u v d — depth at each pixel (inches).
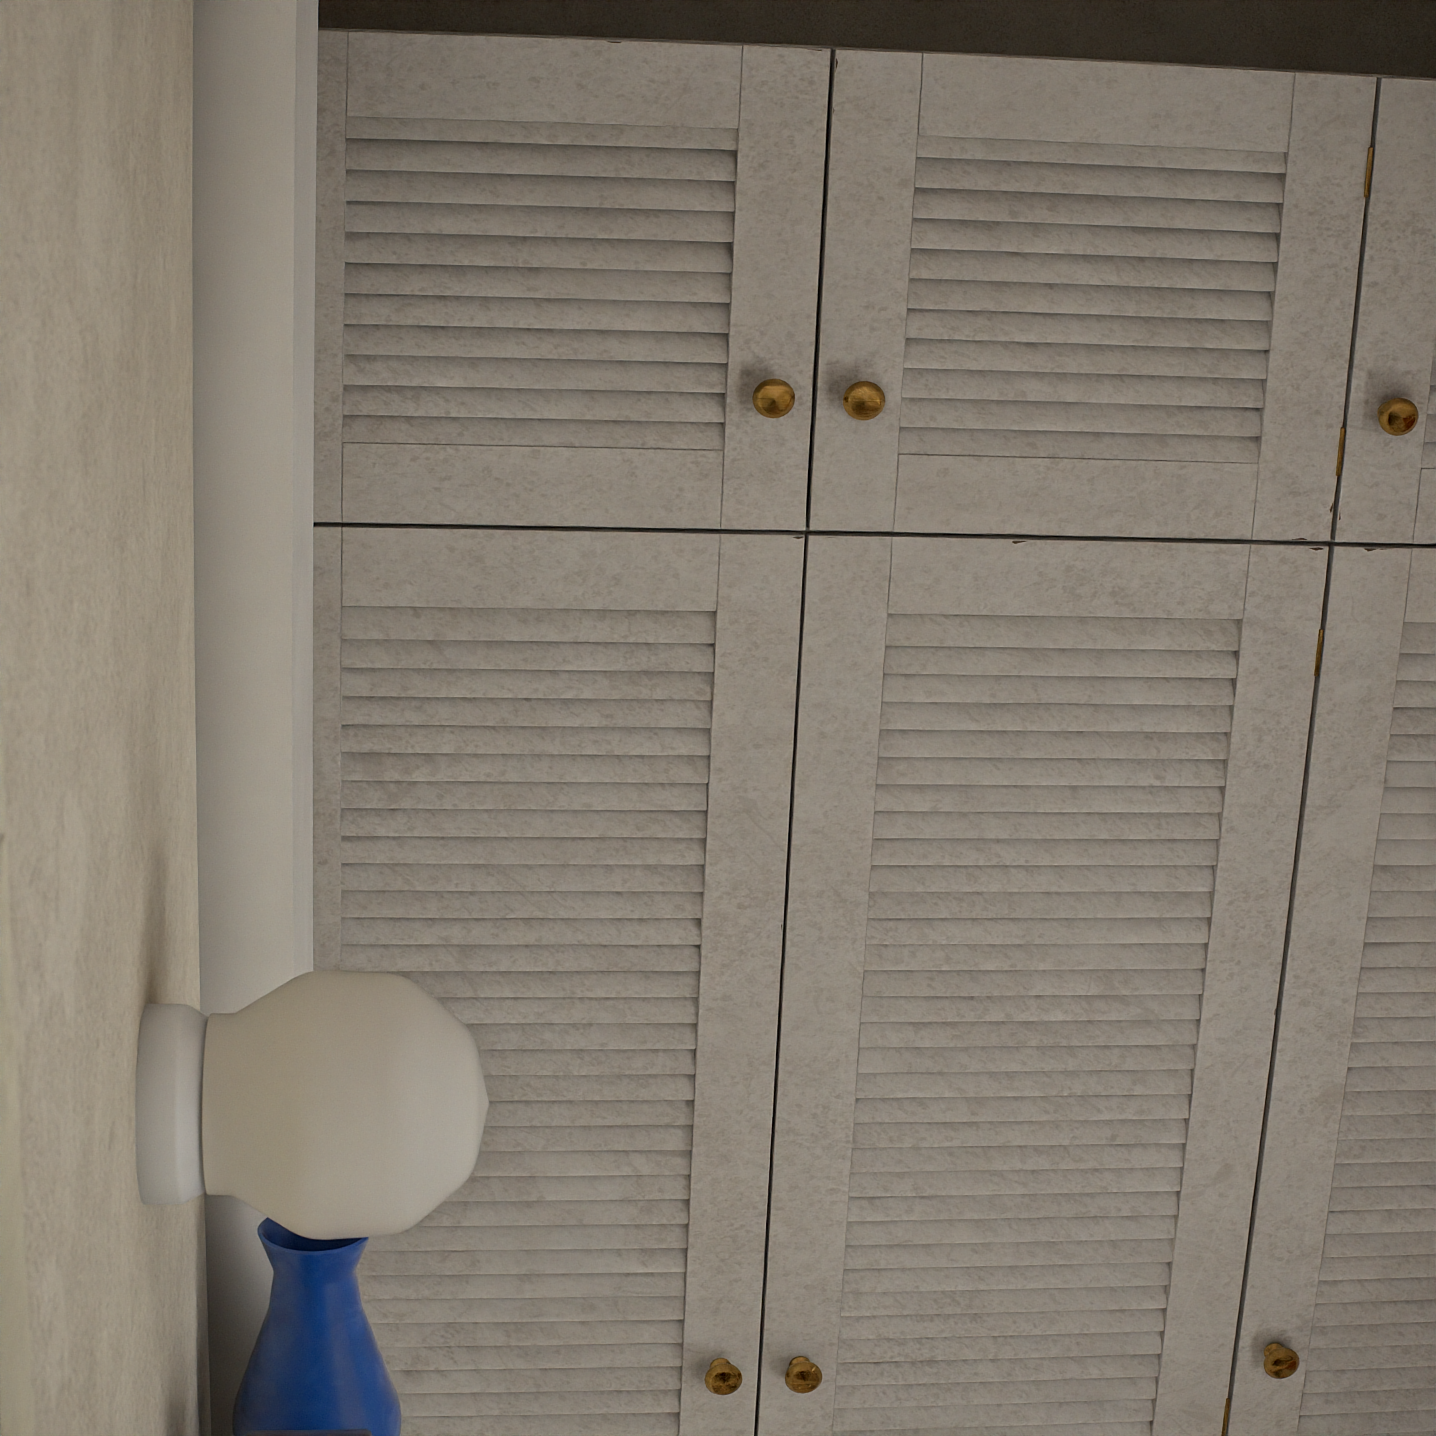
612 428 83.17
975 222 82.70
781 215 81.45
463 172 80.53
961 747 87.36
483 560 83.56
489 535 83.35
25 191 34.39
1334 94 82.27
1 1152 30.36
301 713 69.79
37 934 36.70
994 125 81.38
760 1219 91.41
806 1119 90.48
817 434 83.59
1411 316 84.65
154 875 53.88
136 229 48.38
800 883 87.94
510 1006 88.37
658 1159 90.61
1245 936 90.37
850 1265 92.47
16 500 34.26
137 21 47.51
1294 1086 92.29
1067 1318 94.32
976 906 89.12
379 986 51.84
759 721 86.14
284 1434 57.08
